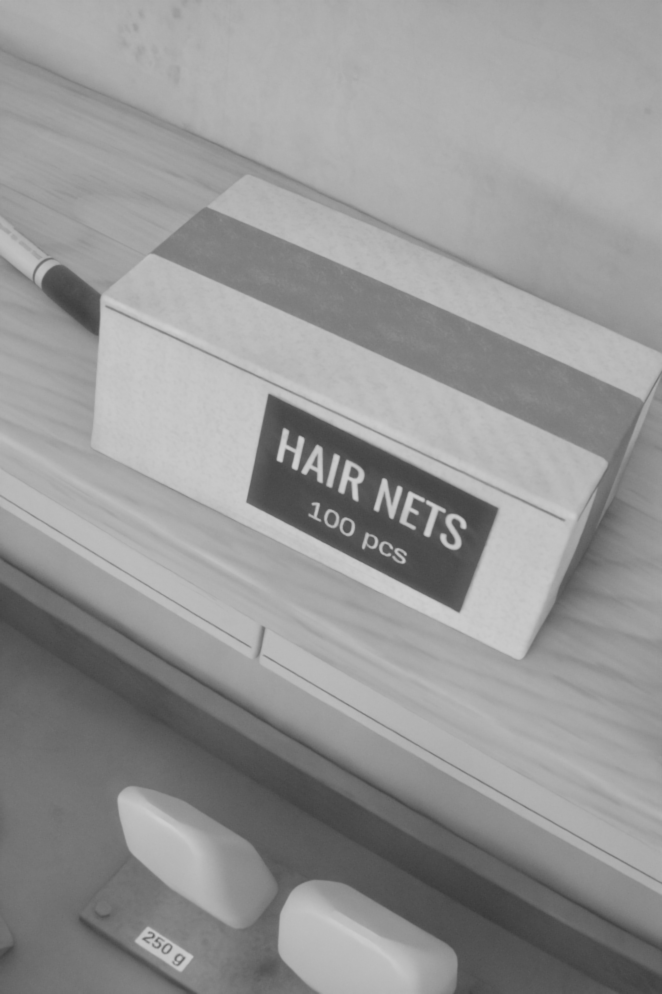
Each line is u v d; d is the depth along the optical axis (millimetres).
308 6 763
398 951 758
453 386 583
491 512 558
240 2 784
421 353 595
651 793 560
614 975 1031
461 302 625
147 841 879
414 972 761
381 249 644
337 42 766
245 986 995
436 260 644
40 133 828
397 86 762
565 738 574
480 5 709
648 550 658
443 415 570
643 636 620
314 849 1099
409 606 610
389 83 764
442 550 581
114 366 612
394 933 778
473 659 597
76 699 1163
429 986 792
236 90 820
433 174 782
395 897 1078
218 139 847
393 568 600
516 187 758
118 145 830
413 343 598
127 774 1120
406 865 1089
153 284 601
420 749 981
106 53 855
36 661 1184
